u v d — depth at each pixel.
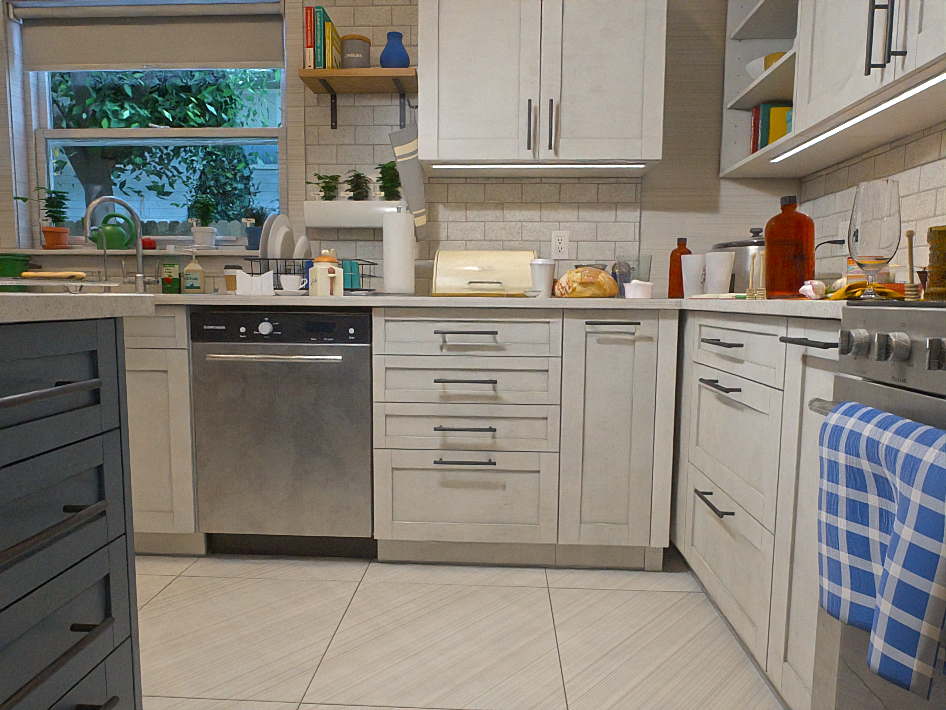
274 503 2.076
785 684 1.247
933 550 0.627
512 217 2.527
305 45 2.499
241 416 2.051
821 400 0.904
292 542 2.185
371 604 1.850
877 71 1.430
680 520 1.986
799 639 1.208
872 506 0.759
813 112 1.726
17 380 0.696
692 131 2.466
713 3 2.414
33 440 0.711
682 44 2.435
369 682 1.475
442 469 2.037
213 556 2.181
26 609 0.703
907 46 1.324
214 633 1.684
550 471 2.012
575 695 1.434
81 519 0.730
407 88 2.441
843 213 2.156
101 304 0.783
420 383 2.012
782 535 1.270
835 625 0.956
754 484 1.433
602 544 2.028
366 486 2.054
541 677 1.500
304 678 1.488
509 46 2.161
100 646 0.836
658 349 1.955
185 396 2.048
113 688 0.865
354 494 2.059
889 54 1.325
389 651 1.605
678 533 2.006
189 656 1.575
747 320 1.468
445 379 1.958
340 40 2.459
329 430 2.041
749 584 1.453
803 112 1.783
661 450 1.987
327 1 2.478
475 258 2.307
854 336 0.890
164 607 1.822
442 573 2.064
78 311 0.740
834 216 2.215
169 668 1.523
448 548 2.123
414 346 1.993
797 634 1.217
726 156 2.449
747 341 1.486
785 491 1.260
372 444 2.069
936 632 0.627
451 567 2.111
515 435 2.014
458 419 2.018
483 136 2.196
